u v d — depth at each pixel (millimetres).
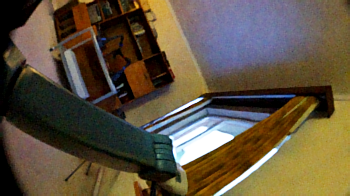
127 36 3241
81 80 2298
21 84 127
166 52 3543
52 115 161
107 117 242
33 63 1257
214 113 3074
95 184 1714
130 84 2953
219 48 2784
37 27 1471
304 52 1431
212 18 2541
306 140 1017
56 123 163
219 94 2734
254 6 1720
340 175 550
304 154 902
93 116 220
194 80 3752
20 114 125
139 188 524
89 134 200
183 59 3667
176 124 3101
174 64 3603
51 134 163
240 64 2502
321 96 1159
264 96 1922
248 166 872
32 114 137
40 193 658
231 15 2145
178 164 496
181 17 3384
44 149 1008
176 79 3620
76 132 184
